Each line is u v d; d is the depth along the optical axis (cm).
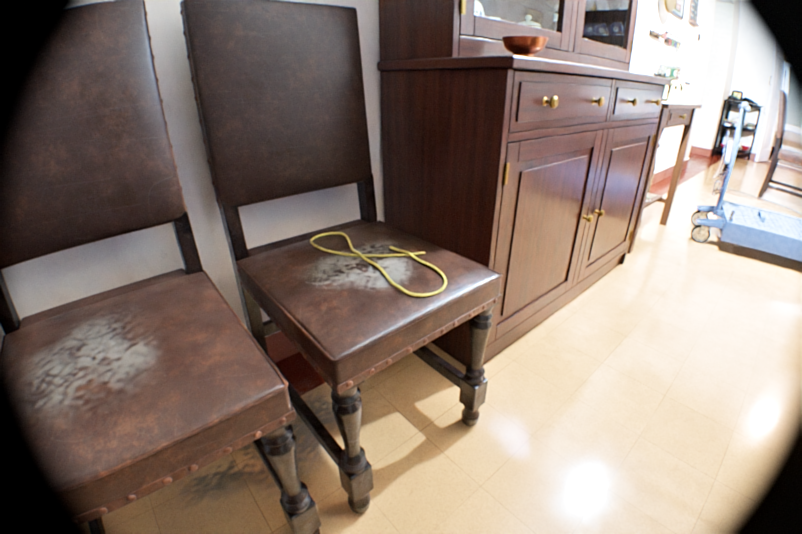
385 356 59.7
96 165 59.0
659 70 242.6
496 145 82.7
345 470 66.4
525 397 103.3
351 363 55.0
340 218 115.4
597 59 128.6
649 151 151.5
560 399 102.3
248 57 71.2
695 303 145.2
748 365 110.1
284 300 66.2
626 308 143.1
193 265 76.3
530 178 94.6
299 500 58.6
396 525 71.9
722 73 433.9
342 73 85.6
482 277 74.0
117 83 58.0
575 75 93.1
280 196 85.1
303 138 83.3
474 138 86.8
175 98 75.7
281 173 82.5
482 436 91.8
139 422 40.5
